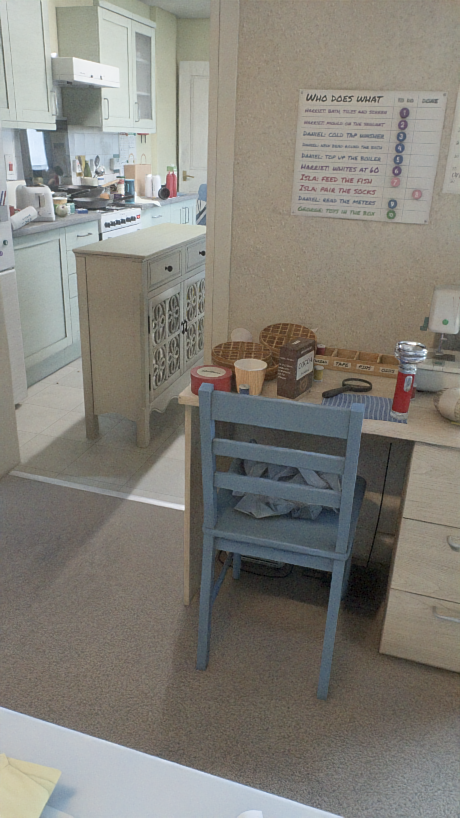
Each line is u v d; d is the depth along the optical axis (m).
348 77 1.727
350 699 1.694
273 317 2.046
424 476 1.582
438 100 1.675
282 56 1.757
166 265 2.919
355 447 1.378
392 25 1.651
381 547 2.223
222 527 1.631
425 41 1.642
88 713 1.626
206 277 2.049
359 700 1.692
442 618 1.678
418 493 1.604
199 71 5.985
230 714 1.637
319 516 1.694
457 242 1.796
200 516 1.985
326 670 1.658
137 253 2.656
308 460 1.444
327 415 1.367
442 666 1.777
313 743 1.567
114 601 2.017
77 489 2.641
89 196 4.382
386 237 1.850
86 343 2.886
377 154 1.768
